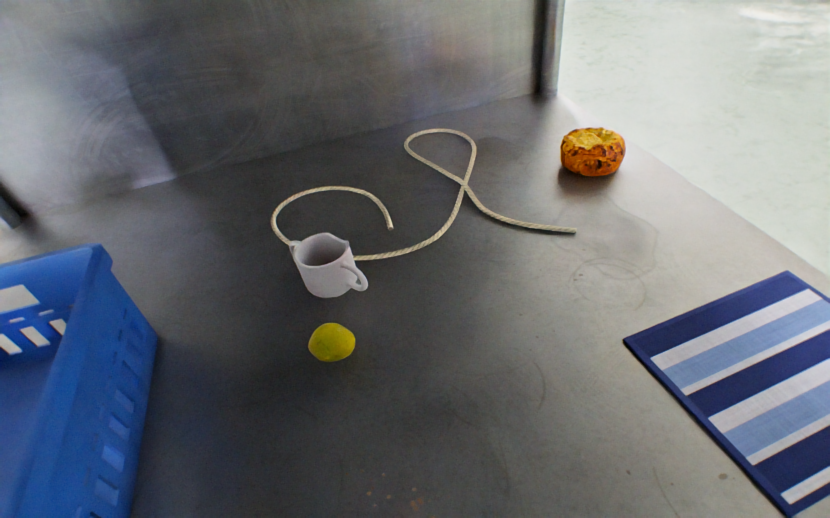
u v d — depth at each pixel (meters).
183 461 0.495
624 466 0.446
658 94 1.468
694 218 0.698
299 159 0.948
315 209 0.812
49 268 0.533
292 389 0.548
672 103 1.415
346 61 0.897
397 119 1.010
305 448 0.493
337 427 0.507
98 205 0.897
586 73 1.637
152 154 0.898
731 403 0.476
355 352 0.578
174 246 0.776
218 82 0.851
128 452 0.482
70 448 0.397
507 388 0.521
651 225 0.696
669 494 0.424
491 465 0.460
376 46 0.896
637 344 0.540
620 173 0.801
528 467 0.455
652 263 0.638
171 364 0.593
